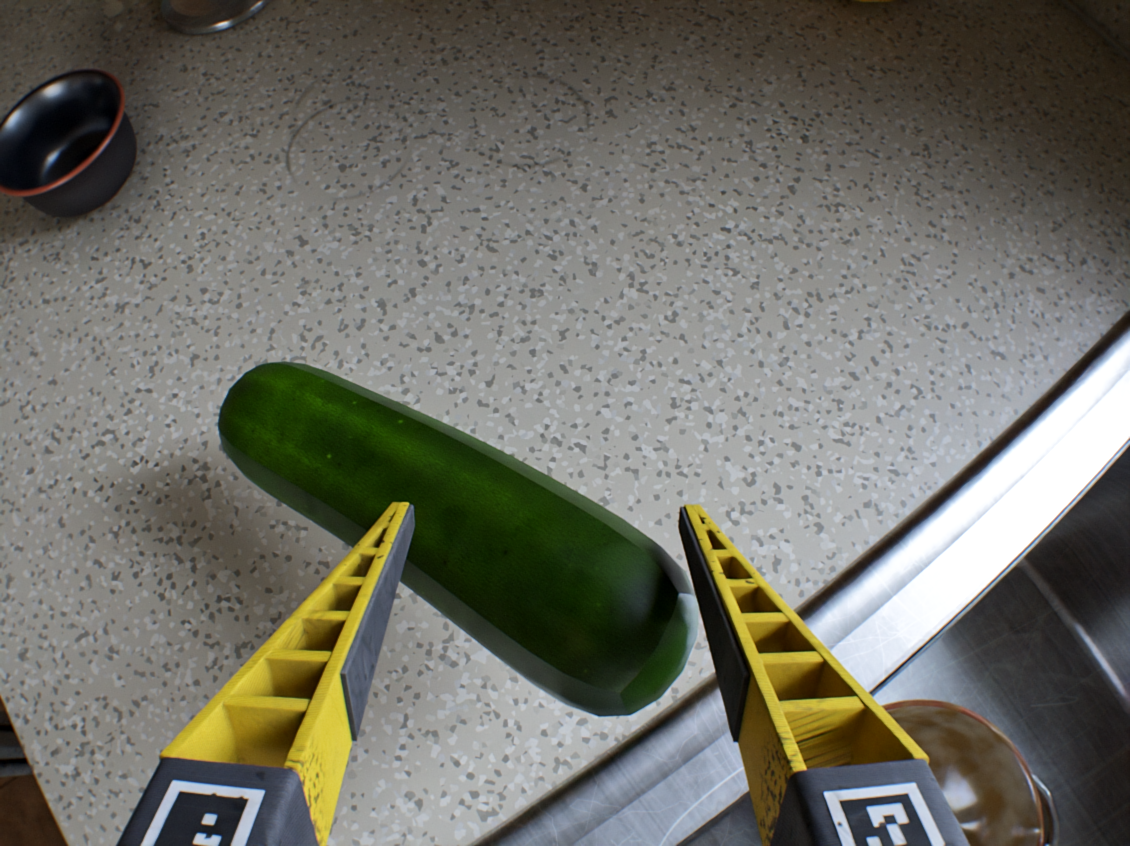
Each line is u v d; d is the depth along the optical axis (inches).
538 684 6.73
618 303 11.13
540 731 9.17
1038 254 11.46
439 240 11.52
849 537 9.94
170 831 3.16
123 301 11.27
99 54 13.28
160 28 13.44
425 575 7.10
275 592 9.75
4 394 10.76
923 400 10.59
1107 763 15.42
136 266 11.49
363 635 5.01
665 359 10.82
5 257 11.65
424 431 7.68
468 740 9.13
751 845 15.21
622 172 11.93
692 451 10.37
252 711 4.13
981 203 11.78
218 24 13.11
